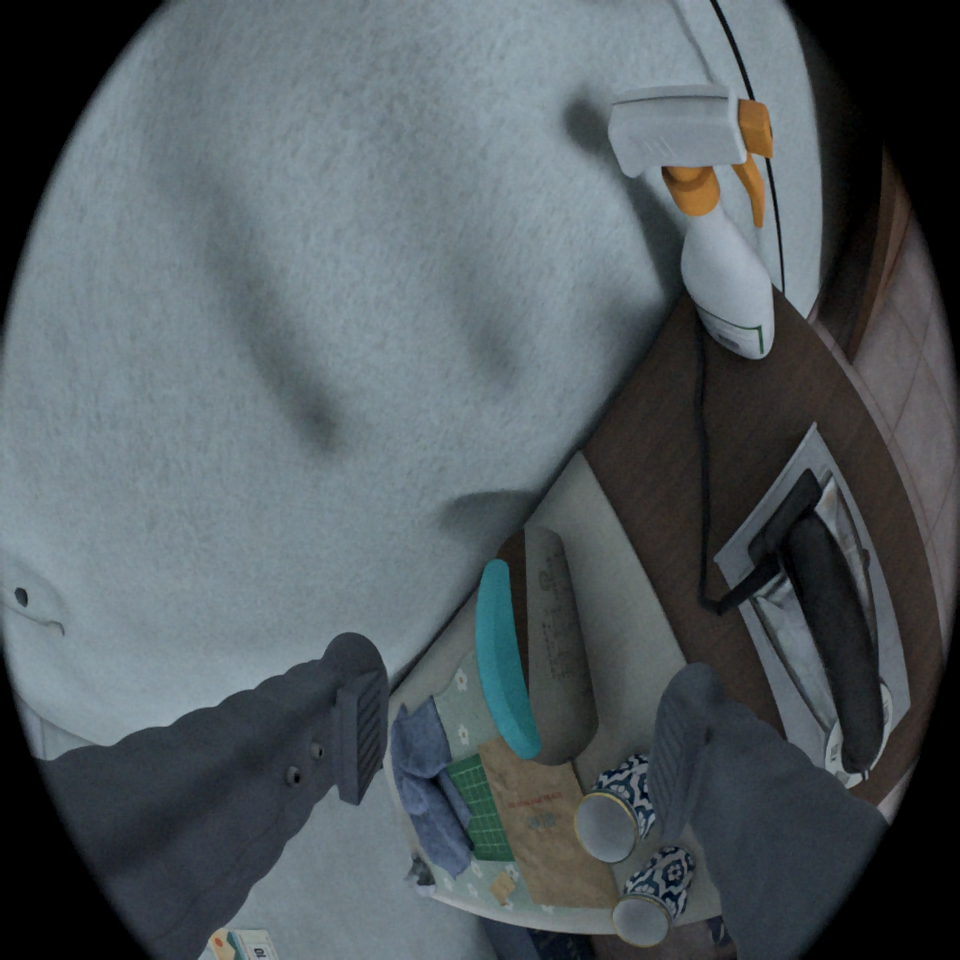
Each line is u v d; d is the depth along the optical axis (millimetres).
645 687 273
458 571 470
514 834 380
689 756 71
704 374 252
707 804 58
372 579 393
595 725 304
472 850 442
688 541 263
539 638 301
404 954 857
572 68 117
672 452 282
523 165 160
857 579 87
